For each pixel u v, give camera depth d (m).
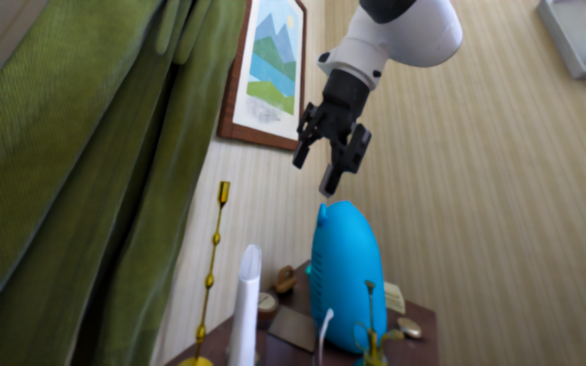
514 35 0.850
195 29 0.293
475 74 0.872
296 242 0.726
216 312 0.435
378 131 0.992
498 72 0.835
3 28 0.254
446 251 0.734
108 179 0.202
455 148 0.821
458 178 0.786
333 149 0.309
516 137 0.743
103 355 0.187
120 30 0.217
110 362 0.187
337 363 0.382
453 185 0.786
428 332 0.487
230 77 0.548
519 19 0.860
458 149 0.815
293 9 0.967
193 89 0.293
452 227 0.748
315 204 0.892
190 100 0.287
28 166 0.169
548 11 0.779
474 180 0.761
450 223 0.754
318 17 1.300
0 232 0.158
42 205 0.172
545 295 0.600
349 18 1.319
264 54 0.708
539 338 0.581
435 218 0.780
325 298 0.432
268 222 0.616
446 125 0.862
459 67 0.911
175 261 0.255
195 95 0.297
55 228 0.182
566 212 0.631
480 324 0.641
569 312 0.571
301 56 0.962
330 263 0.451
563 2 0.772
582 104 0.690
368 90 0.345
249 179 0.575
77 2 0.197
